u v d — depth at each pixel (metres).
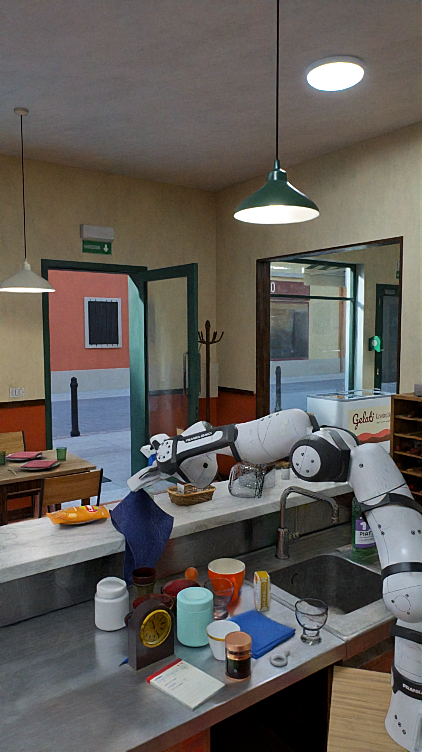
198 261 5.940
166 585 1.579
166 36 2.825
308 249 4.935
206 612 1.389
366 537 1.952
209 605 1.396
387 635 1.524
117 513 1.656
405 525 1.127
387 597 1.081
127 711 1.162
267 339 5.632
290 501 1.985
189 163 4.983
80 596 1.619
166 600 1.502
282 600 1.635
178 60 3.077
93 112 3.809
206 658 1.349
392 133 4.172
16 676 1.281
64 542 1.567
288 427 1.279
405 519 1.131
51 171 4.956
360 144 4.417
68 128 4.111
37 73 3.229
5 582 1.488
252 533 1.997
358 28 2.754
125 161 4.919
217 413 6.191
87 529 1.669
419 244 4.033
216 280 6.083
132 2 2.531
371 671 1.384
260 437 1.316
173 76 3.271
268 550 2.009
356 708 1.249
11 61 3.084
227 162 4.955
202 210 5.929
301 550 2.008
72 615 1.554
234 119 3.942
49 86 3.401
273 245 5.306
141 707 1.174
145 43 2.893
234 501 1.937
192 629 1.381
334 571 1.970
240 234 5.705
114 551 1.583
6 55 3.016
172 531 1.695
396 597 1.061
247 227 5.608
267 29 2.761
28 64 3.119
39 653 1.371
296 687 1.556
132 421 5.881
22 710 1.166
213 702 1.190
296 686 1.555
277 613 1.562
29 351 4.944
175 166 5.073
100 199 5.245
